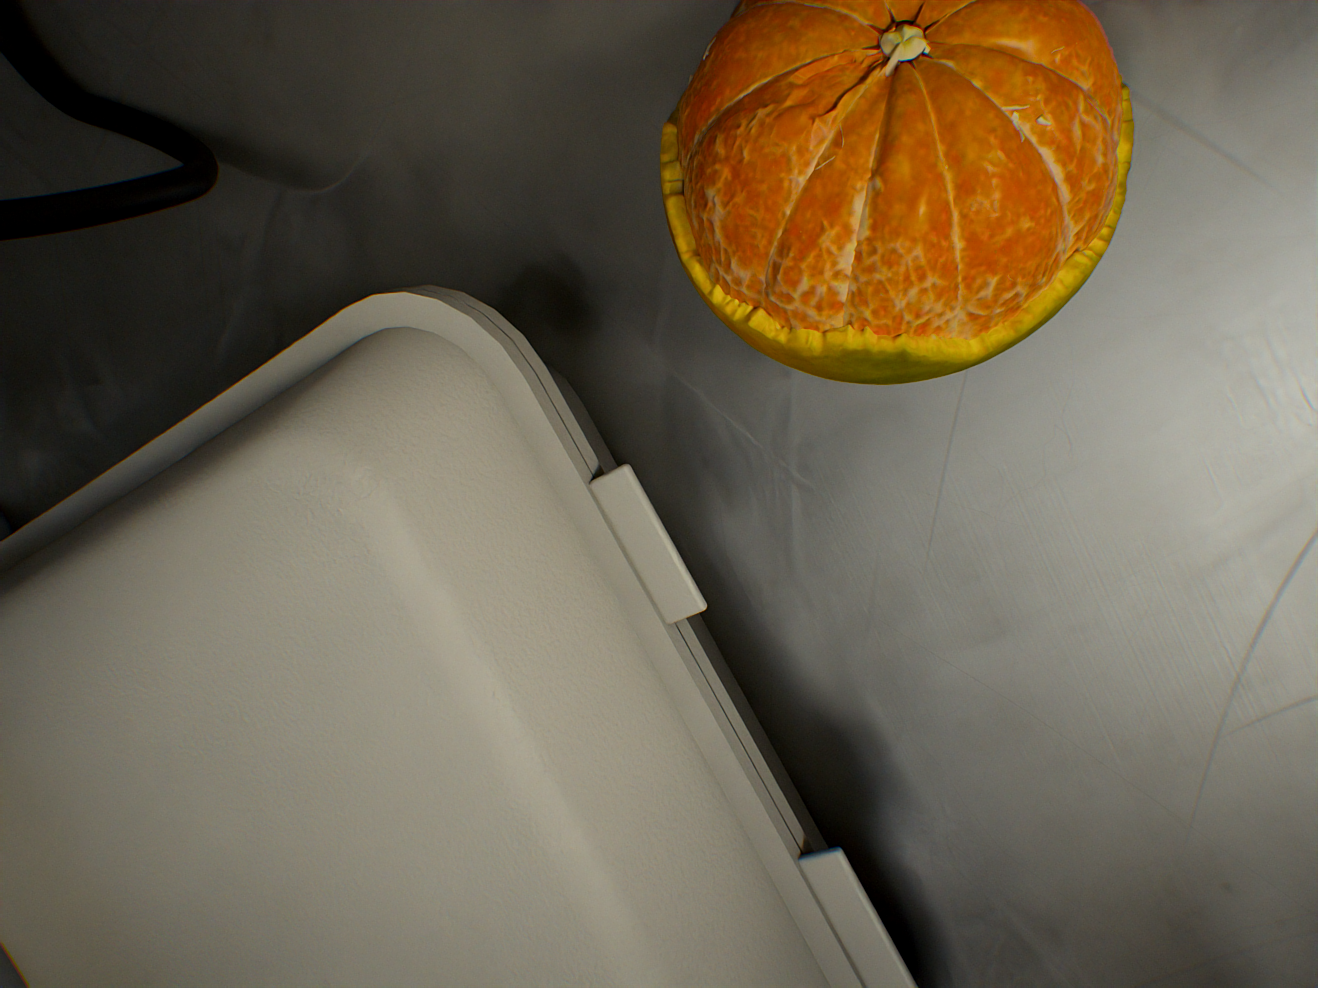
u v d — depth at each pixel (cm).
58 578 25.1
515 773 21.3
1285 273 20.4
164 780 25.7
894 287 16.8
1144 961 26.0
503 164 26.2
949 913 27.7
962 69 16.4
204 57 28.8
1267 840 23.9
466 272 27.6
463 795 21.9
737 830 23.8
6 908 30.1
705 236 18.2
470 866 22.5
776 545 26.4
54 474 36.7
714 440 26.2
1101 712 24.4
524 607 21.9
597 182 25.3
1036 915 26.7
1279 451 21.3
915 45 16.7
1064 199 17.0
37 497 37.4
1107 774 24.8
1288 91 19.5
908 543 25.0
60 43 30.5
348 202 28.4
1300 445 21.1
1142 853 25.1
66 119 31.4
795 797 27.4
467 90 25.9
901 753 26.8
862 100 16.5
